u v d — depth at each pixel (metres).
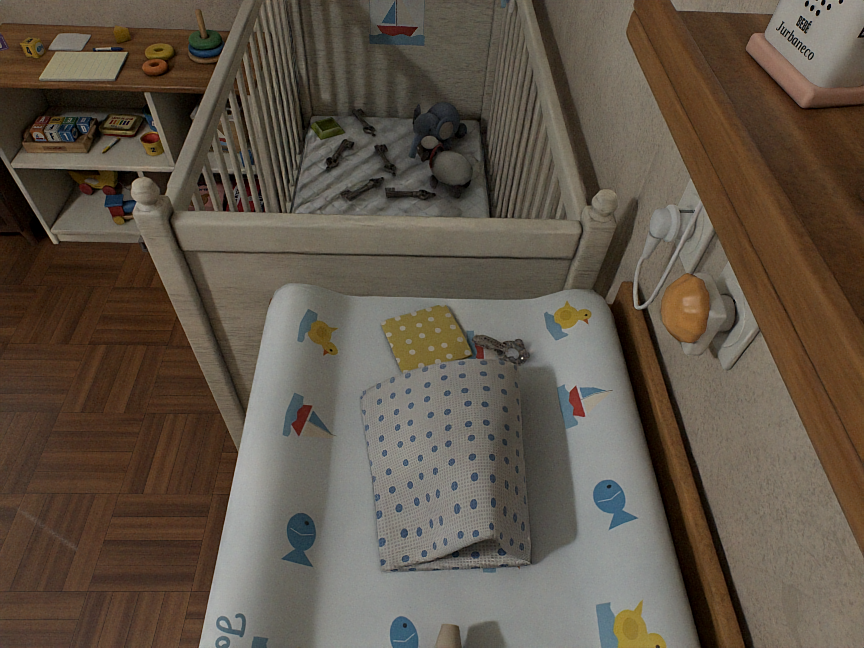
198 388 1.777
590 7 1.084
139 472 1.606
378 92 1.995
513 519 0.595
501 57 1.734
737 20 0.414
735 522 0.586
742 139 0.285
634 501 0.615
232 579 0.551
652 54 0.385
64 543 1.483
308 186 1.781
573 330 0.768
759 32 0.404
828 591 0.457
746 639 0.564
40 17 1.852
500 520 0.568
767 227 0.258
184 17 1.857
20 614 1.380
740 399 0.581
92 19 1.858
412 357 0.765
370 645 0.561
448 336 0.788
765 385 0.541
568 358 0.751
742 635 0.571
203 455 1.644
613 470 0.640
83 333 1.885
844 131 0.333
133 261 2.086
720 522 0.614
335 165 1.840
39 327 1.893
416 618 0.577
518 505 0.610
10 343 1.850
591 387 0.708
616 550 0.596
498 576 0.605
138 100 2.049
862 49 0.321
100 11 1.840
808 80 0.342
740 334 0.566
